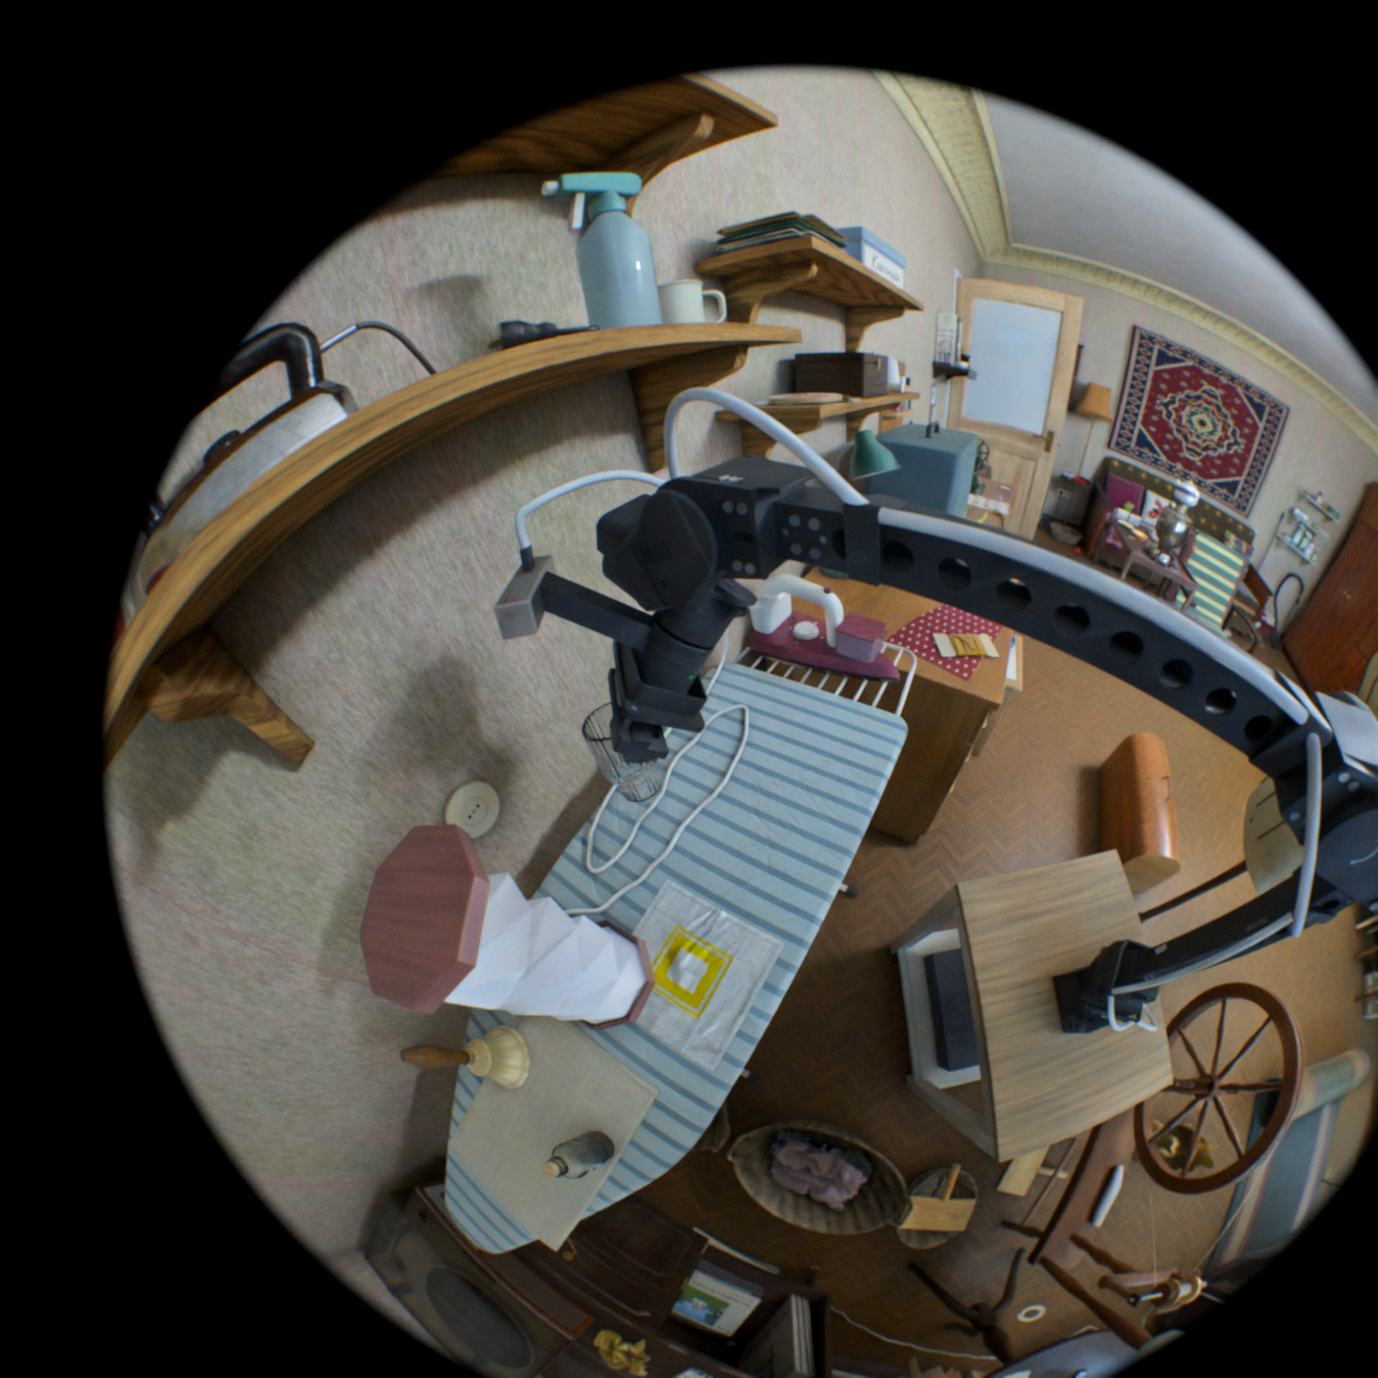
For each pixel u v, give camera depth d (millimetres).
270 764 153
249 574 87
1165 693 122
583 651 512
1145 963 291
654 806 503
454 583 299
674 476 213
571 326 234
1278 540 1622
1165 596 1684
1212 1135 474
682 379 334
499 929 187
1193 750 1473
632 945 382
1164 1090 409
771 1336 265
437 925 152
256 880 136
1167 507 1125
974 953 517
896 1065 928
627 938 393
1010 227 808
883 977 1093
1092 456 2442
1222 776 1361
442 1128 356
